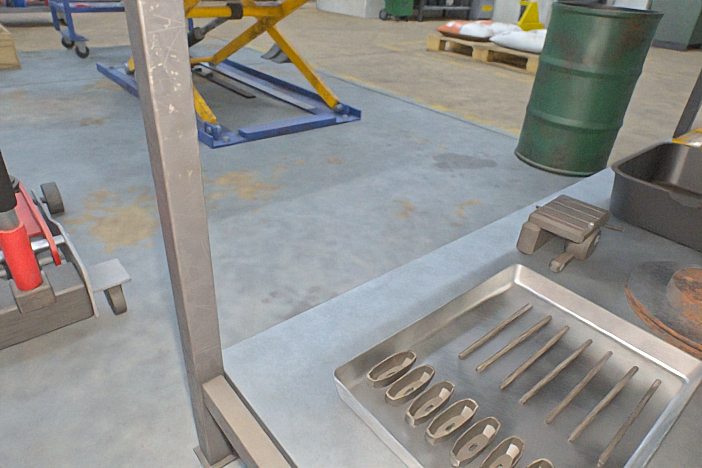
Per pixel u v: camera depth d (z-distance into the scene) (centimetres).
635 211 106.3
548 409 60.5
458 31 403.5
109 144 181.8
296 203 148.3
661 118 271.7
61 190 146.0
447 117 243.6
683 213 98.4
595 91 166.1
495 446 55.3
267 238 129.0
